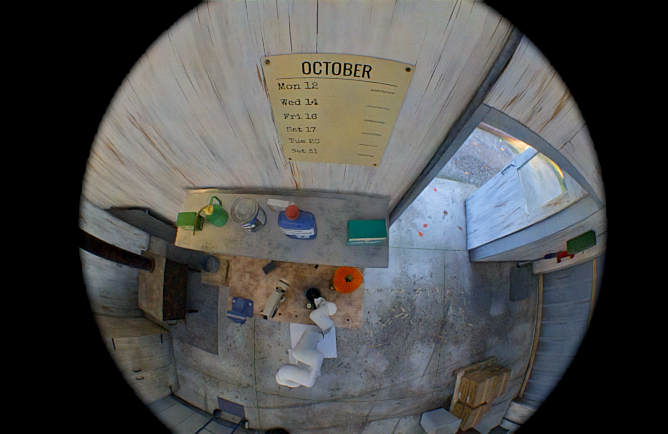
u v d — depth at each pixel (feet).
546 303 6.695
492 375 5.058
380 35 0.722
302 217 1.973
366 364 6.634
